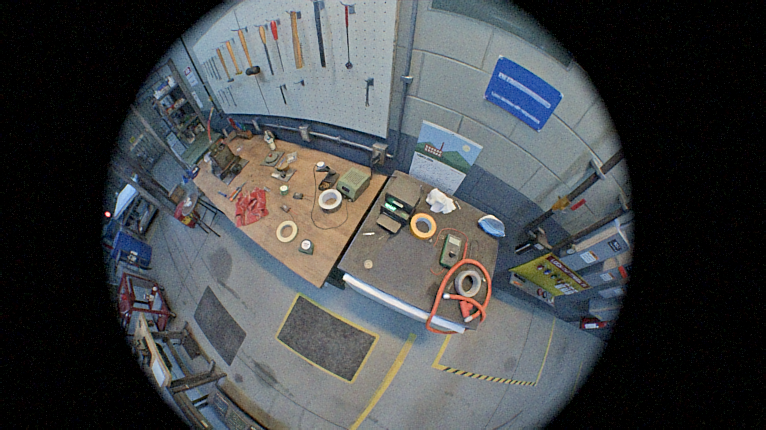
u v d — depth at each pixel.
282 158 1.112
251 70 0.547
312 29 0.359
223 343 1.228
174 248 1.695
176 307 1.303
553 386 0.756
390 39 0.345
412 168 0.889
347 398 1.108
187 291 1.438
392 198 0.694
